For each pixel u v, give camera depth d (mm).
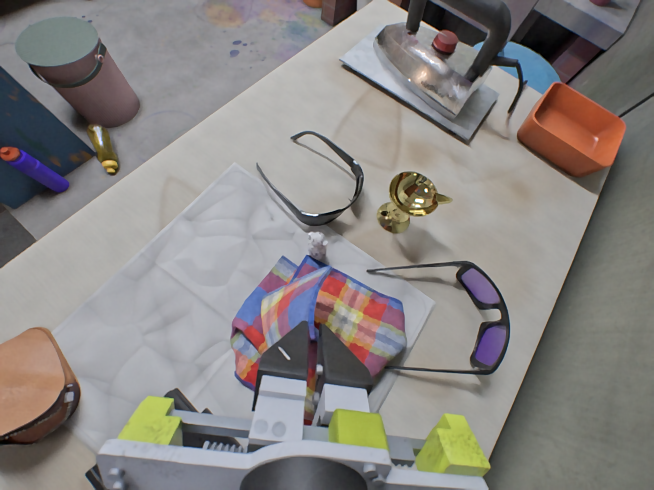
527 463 261
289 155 391
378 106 444
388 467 97
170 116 1353
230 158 378
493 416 299
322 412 120
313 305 191
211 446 120
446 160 420
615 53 907
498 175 422
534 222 398
